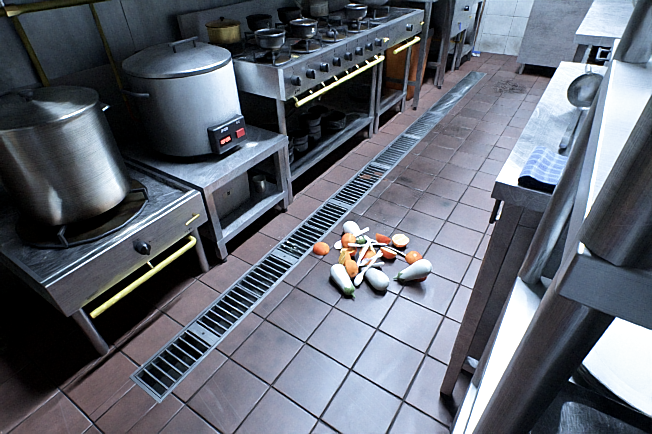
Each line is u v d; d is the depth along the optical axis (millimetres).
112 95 1708
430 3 2657
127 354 1382
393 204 2097
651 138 159
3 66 1354
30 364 1358
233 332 1449
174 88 1393
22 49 1383
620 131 308
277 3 2271
